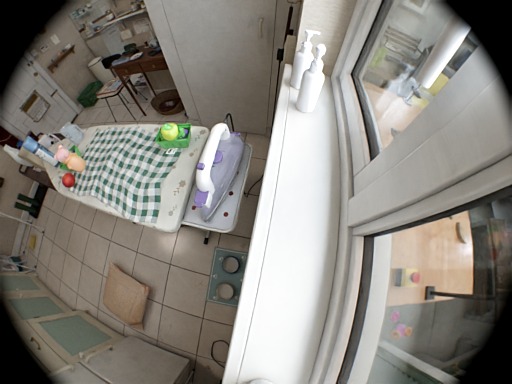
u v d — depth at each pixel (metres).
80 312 0.917
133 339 0.917
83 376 0.369
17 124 0.947
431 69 0.074
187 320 1.103
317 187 0.341
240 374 0.221
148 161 0.520
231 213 0.494
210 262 1.265
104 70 1.909
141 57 1.043
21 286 0.716
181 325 1.085
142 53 1.039
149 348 0.895
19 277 0.789
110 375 0.479
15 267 0.854
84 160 0.538
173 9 0.579
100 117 1.857
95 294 1.106
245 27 0.698
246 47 0.825
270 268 0.291
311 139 0.381
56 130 1.614
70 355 0.460
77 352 0.520
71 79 1.545
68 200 1.418
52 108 1.424
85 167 0.526
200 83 1.138
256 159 1.558
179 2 0.543
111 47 1.730
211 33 0.744
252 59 0.904
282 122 0.397
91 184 0.499
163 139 0.488
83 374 0.380
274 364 0.229
